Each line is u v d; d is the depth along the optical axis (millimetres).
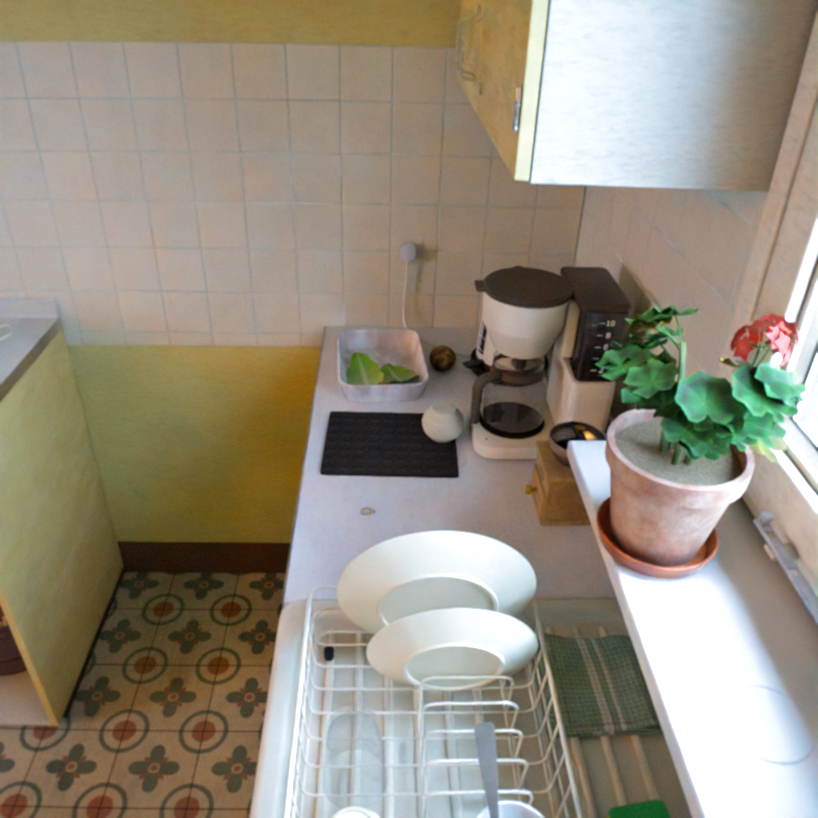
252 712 1838
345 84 1496
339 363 1536
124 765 1701
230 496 2083
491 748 658
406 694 917
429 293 1760
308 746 824
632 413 809
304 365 1857
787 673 677
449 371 1622
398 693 918
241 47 1450
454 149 1575
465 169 1600
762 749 610
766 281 834
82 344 1806
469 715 894
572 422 1200
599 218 1527
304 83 1492
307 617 877
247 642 2026
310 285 1738
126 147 1549
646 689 902
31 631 1614
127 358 1829
